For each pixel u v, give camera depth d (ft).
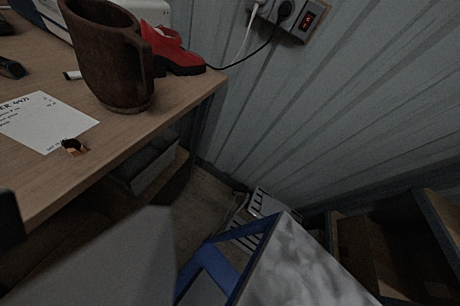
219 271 2.675
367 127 1.893
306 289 0.781
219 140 3.402
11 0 1.258
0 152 0.733
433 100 1.485
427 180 1.710
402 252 2.158
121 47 0.773
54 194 0.707
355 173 2.338
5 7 1.344
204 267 2.637
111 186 2.721
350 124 1.917
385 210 2.531
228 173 4.160
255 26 1.705
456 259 1.277
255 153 3.068
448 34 1.181
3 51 1.082
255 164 3.297
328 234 2.510
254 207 2.515
